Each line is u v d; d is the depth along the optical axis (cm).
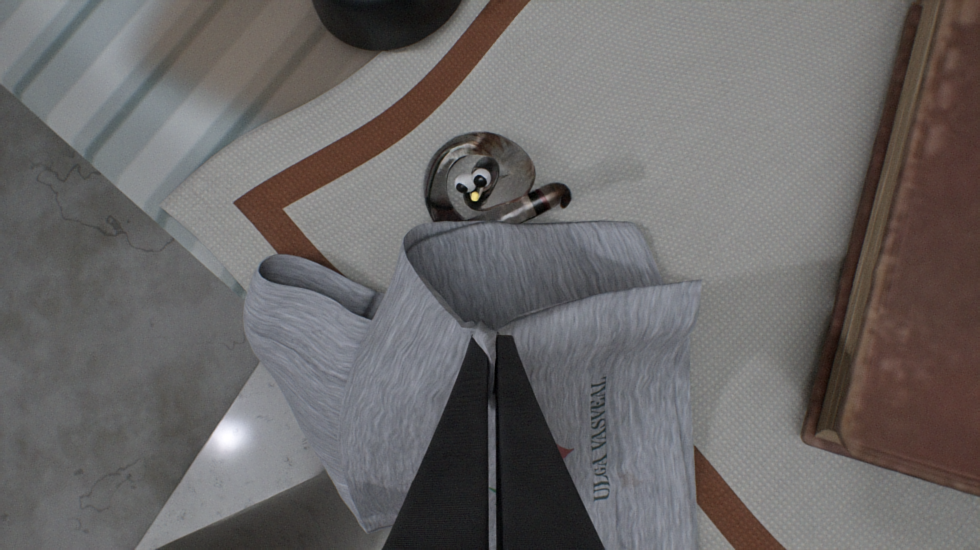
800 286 24.0
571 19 25.8
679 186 24.7
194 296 116.4
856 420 20.0
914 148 20.8
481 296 23.8
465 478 13.7
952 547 22.6
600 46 25.6
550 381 19.9
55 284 119.0
